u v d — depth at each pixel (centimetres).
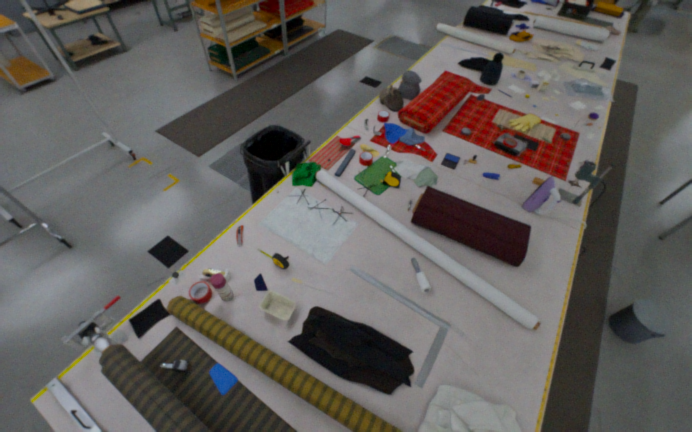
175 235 288.9
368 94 452.4
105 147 358.0
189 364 141.0
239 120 399.6
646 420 213.8
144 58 487.3
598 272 284.2
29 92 417.7
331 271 173.3
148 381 120.1
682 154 398.5
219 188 327.1
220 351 145.1
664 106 468.8
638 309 234.8
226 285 150.3
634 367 235.0
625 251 300.7
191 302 151.0
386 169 225.6
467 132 253.7
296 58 508.3
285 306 159.4
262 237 185.1
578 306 262.8
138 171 337.0
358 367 139.0
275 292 157.9
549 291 171.7
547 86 310.8
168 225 295.4
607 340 246.7
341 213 199.0
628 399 221.3
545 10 443.9
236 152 364.0
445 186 218.1
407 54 537.5
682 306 267.7
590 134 263.5
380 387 136.6
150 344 145.6
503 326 158.4
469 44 362.9
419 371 143.6
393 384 137.5
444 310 162.3
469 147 245.9
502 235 177.8
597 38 379.1
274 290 164.8
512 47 344.5
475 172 228.4
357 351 138.6
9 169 330.3
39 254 270.6
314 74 479.4
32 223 289.9
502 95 296.4
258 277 168.5
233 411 130.7
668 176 371.0
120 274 262.5
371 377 138.2
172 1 634.5
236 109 414.1
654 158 390.9
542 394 140.1
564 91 306.2
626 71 533.9
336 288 167.1
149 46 512.2
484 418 124.2
